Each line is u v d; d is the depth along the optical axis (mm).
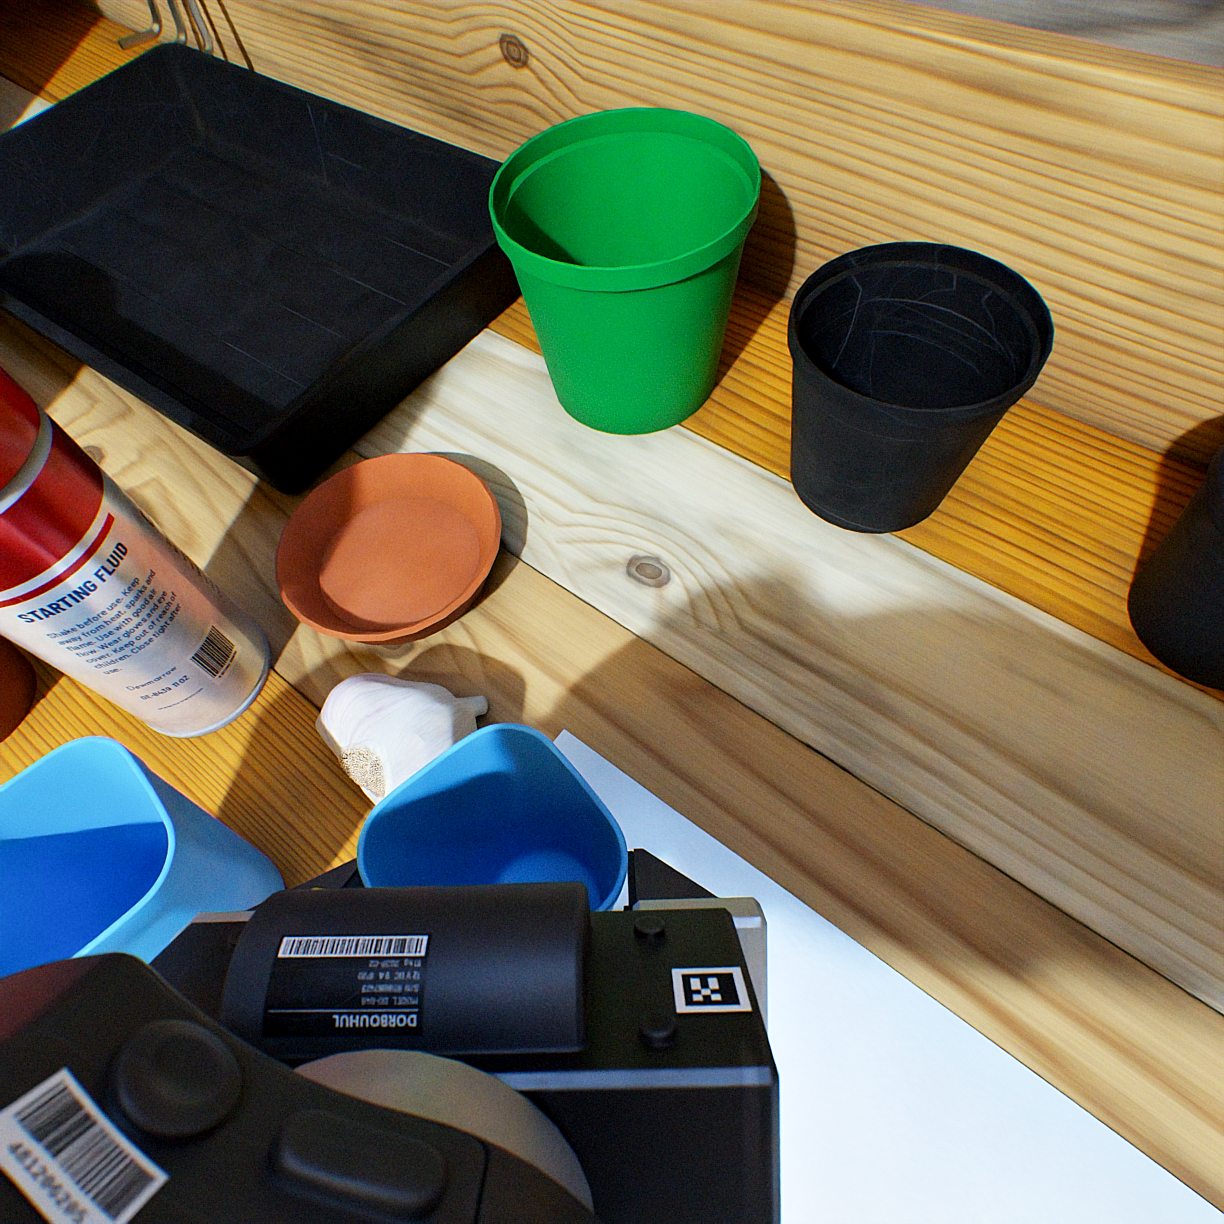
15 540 225
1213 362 325
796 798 302
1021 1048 254
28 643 261
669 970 133
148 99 551
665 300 320
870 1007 263
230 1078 75
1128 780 293
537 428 410
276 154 550
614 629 346
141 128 554
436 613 332
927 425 280
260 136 548
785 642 335
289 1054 115
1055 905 276
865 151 353
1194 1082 246
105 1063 70
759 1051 112
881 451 302
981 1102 247
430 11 457
